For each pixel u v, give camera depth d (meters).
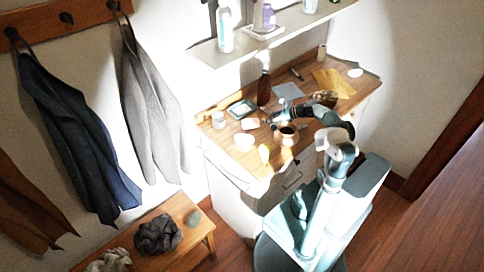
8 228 0.874
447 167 2.273
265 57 1.540
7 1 0.683
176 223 1.462
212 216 1.975
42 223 1.088
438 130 1.640
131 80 0.903
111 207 1.052
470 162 2.309
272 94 1.585
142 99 0.946
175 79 1.182
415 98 1.649
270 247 1.574
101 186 0.974
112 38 0.908
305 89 1.618
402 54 1.580
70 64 0.860
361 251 1.791
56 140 0.819
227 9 0.999
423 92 1.597
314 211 0.828
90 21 0.818
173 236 1.372
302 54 1.788
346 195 0.798
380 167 0.851
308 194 1.159
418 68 1.553
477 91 1.378
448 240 1.838
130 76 0.897
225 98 1.465
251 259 1.761
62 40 0.811
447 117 1.566
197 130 1.463
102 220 1.140
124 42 0.849
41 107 0.767
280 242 1.129
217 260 1.758
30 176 0.960
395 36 1.560
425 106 1.628
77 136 0.849
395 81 1.690
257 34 1.181
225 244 1.831
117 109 1.062
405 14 1.467
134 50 0.884
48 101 0.742
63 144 0.830
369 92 1.596
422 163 1.804
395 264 1.732
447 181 2.174
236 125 1.404
